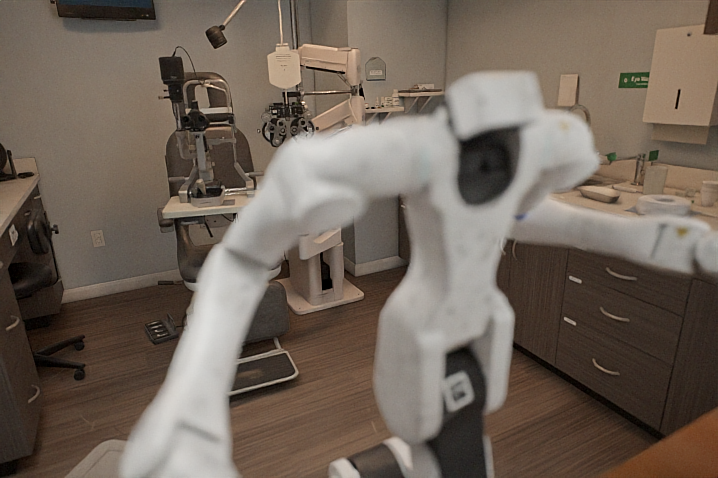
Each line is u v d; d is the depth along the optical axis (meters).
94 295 3.379
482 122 0.602
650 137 2.234
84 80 3.011
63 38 2.904
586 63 2.461
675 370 1.725
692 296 1.626
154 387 2.354
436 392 0.792
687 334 1.664
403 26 3.227
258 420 2.102
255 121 3.564
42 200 3.087
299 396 2.254
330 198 0.587
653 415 1.834
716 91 1.873
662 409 1.796
